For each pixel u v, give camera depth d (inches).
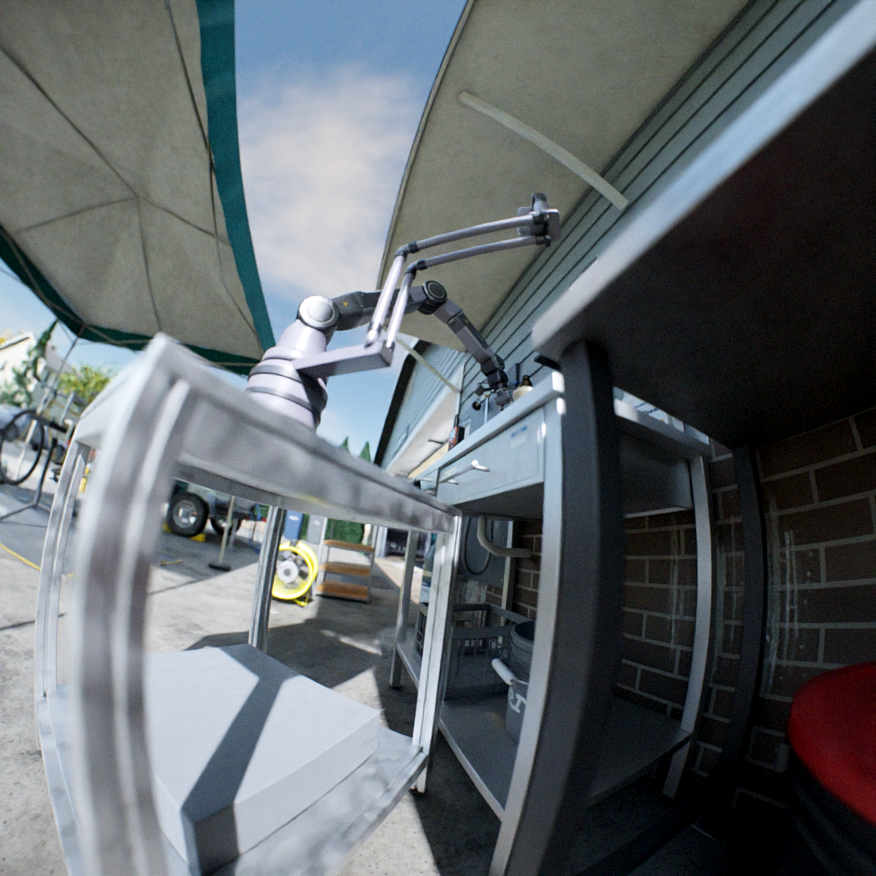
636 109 28.41
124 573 3.40
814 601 9.80
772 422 13.40
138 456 4.07
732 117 14.87
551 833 4.23
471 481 24.60
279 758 8.76
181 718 8.31
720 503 19.74
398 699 31.33
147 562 3.85
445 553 22.42
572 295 9.87
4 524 20.69
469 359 104.79
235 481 24.94
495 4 16.13
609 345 10.90
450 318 31.94
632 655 22.86
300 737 11.10
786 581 12.37
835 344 6.36
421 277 79.18
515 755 13.84
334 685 31.68
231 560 97.09
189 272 71.27
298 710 13.81
